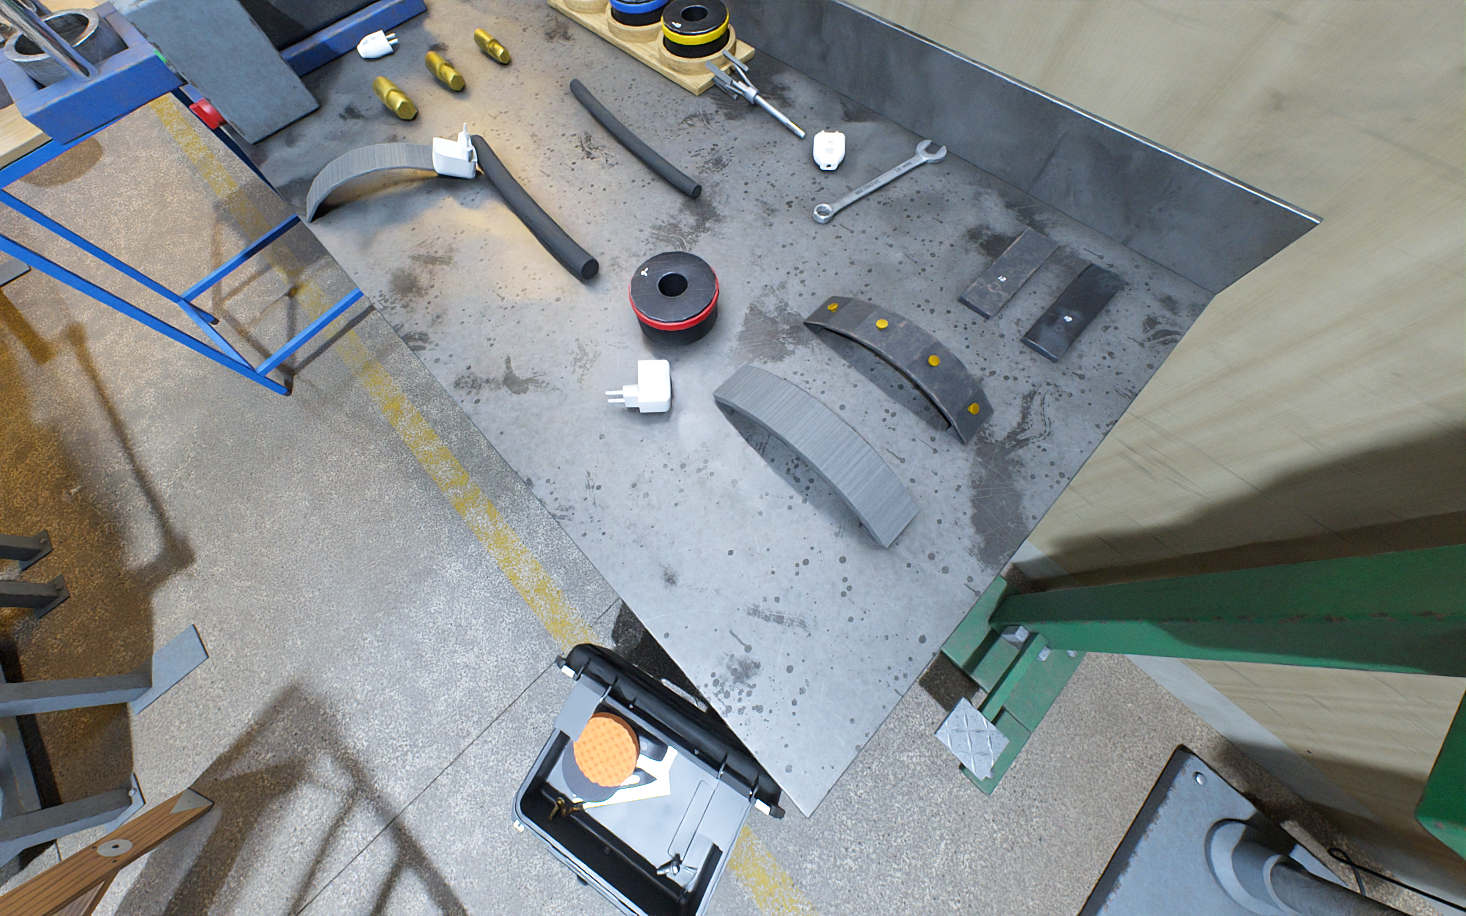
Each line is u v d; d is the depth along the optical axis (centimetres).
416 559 136.3
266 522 143.3
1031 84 53.7
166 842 113.2
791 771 37.2
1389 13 35.1
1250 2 39.3
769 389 45.7
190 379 165.4
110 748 121.7
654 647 123.7
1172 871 97.6
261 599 134.3
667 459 47.9
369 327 169.9
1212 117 45.2
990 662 115.4
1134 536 88.3
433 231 62.1
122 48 71.2
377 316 171.6
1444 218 39.4
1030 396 48.3
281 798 115.3
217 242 191.0
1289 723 91.4
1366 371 49.3
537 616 128.3
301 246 187.4
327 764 117.6
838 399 49.4
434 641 127.4
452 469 146.5
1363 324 47.2
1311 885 84.1
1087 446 46.0
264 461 151.3
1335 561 54.8
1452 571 44.5
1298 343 51.9
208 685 126.3
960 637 117.9
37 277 189.0
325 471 148.7
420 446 150.2
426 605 131.1
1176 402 65.9
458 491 143.6
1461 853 33.9
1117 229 54.4
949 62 55.4
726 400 47.3
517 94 72.3
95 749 121.8
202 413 159.7
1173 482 74.7
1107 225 54.8
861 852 105.1
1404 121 37.7
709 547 44.3
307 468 149.5
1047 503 44.1
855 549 43.4
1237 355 56.8
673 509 45.9
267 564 138.2
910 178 61.0
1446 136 36.8
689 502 46.0
